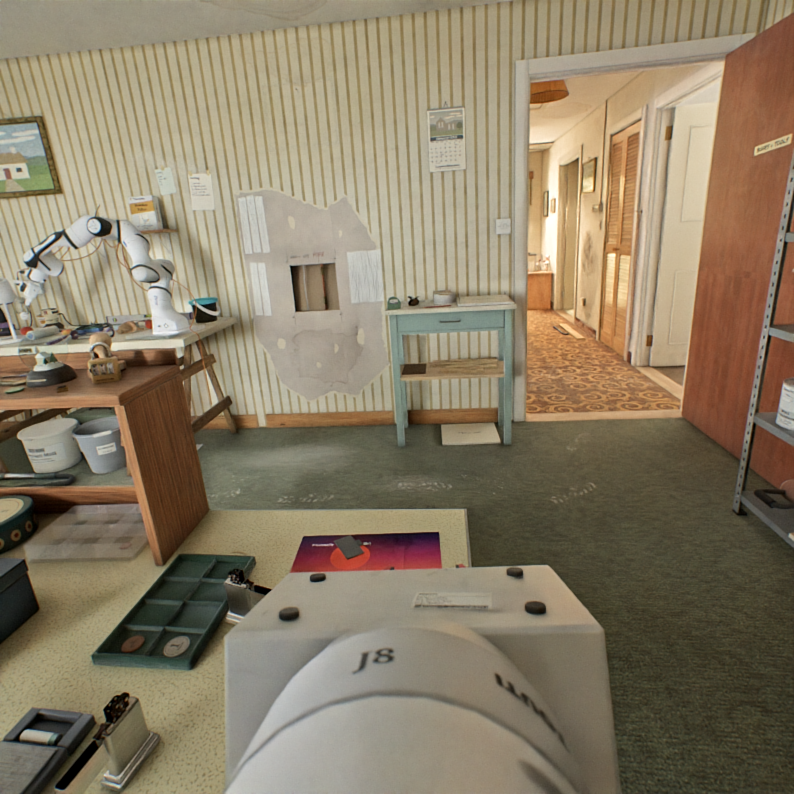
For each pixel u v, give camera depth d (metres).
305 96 2.714
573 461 2.586
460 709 0.080
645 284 3.950
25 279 3.207
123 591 0.725
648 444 2.719
